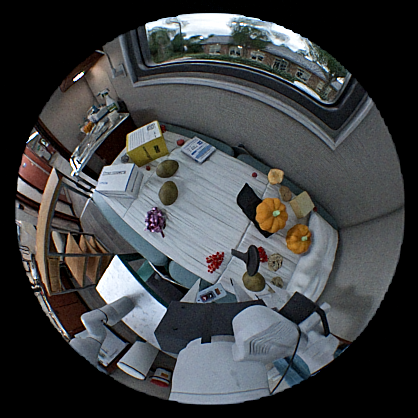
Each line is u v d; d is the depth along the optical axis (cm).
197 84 33.3
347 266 32.4
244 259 25.3
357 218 34.2
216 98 37.8
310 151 35.1
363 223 30.3
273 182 42.9
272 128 38.5
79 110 39.8
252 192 44.6
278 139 41.4
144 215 44.0
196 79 28.1
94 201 45.6
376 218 18.6
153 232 42.4
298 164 45.3
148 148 42.4
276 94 24.1
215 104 41.1
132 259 59.8
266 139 45.4
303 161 41.9
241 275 39.0
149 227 41.2
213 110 44.9
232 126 49.1
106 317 20.0
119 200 45.4
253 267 20.5
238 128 48.5
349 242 38.9
